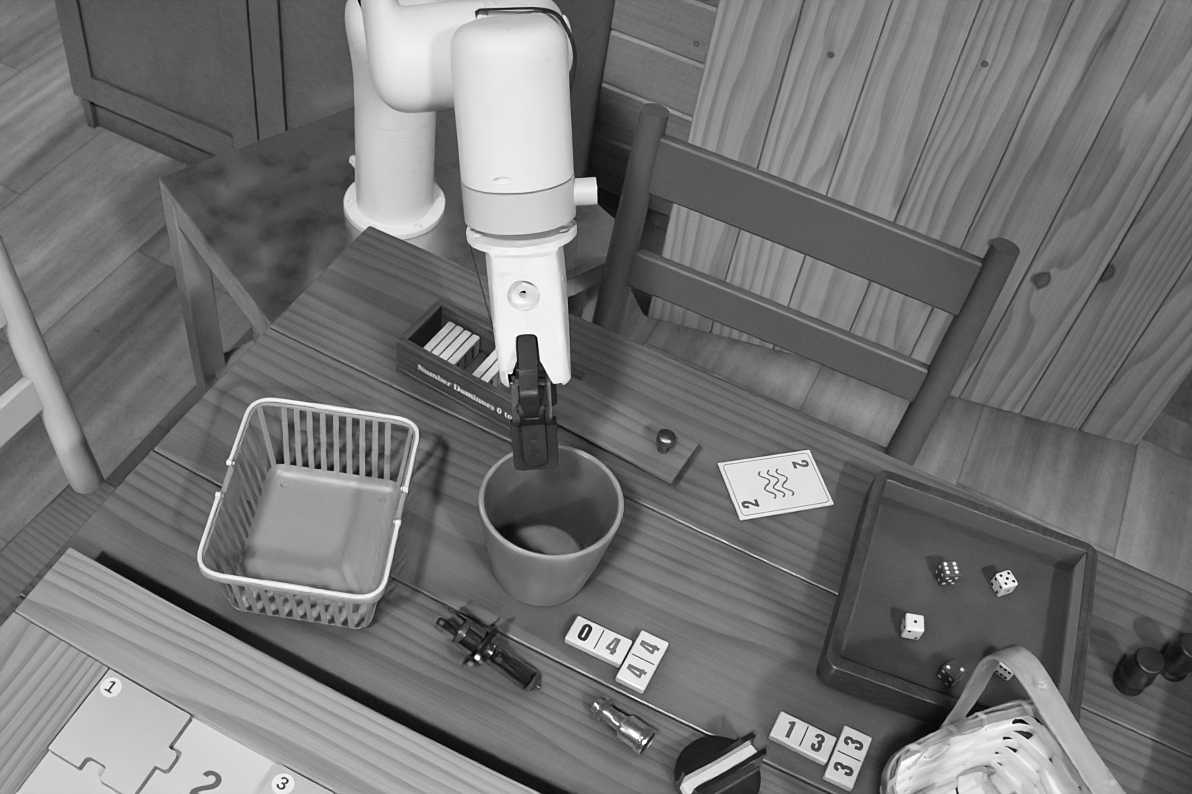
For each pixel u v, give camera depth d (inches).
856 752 34.71
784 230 44.47
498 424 41.22
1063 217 71.47
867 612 37.99
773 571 38.93
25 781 29.37
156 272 83.31
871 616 37.91
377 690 34.35
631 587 37.84
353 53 49.48
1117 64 63.02
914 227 74.79
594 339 44.57
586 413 40.21
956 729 30.56
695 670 36.20
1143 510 81.23
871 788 34.33
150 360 78.08
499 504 36.58
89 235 84.83
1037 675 26.84
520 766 33.44
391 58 30.40
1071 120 66.37
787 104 70.23
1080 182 69.30
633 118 89.02
